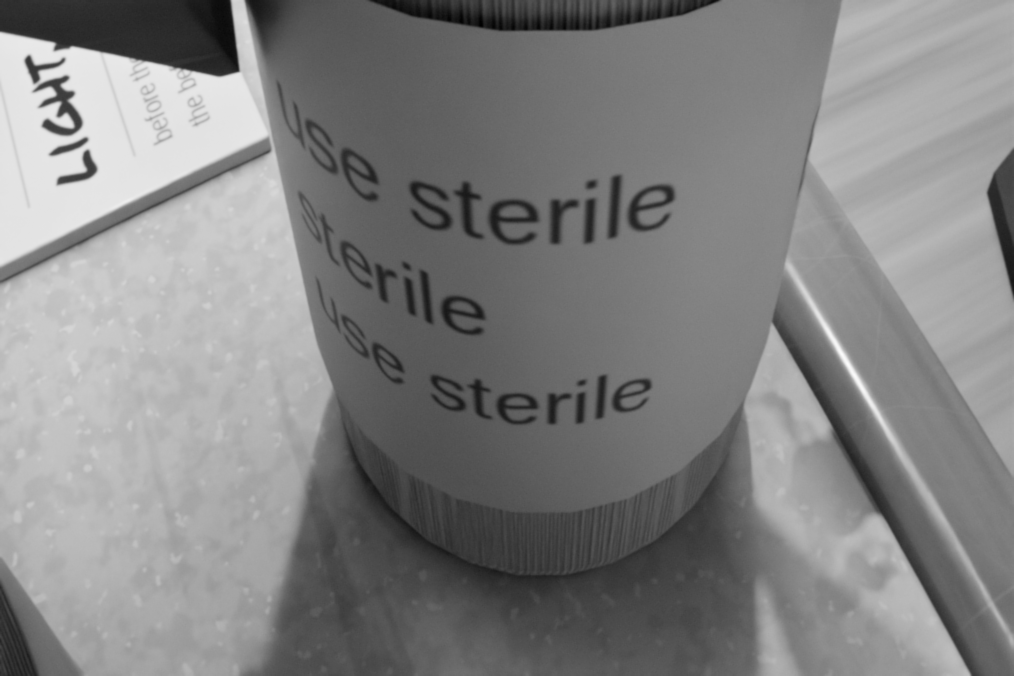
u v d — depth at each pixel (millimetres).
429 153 69
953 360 349
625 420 90
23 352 127
